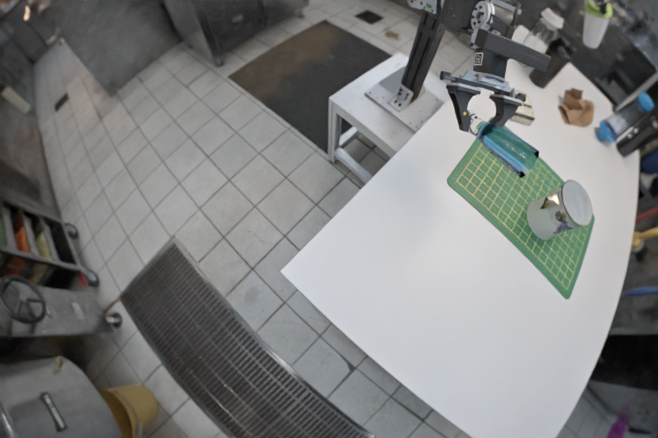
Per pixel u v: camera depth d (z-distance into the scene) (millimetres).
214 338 1069
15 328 411
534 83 694
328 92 1520
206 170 1332
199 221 1238
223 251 1193
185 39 1556
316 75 1570
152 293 1112
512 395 401
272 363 1045
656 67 676
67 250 974
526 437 363
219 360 1036
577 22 953
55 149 1393
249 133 1412
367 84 943
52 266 785
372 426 945
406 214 528
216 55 1484
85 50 1109
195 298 1114
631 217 545
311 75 1570
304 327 1093
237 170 1334
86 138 1417
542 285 480
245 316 1099
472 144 590
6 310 387
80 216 1223
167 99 1511
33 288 553
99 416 419
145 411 807
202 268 1162
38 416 254
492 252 505
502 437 369
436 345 443
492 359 430
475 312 464
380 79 956
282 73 1572
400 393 998
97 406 438
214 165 1343
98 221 1217
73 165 1343
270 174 1329
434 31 595
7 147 860
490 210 534
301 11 1761
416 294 476
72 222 1206
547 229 479
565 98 651
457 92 353
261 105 1482
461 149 586
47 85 1687
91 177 1312
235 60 1627
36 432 221
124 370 962
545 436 357
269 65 1602
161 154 1365
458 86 341
